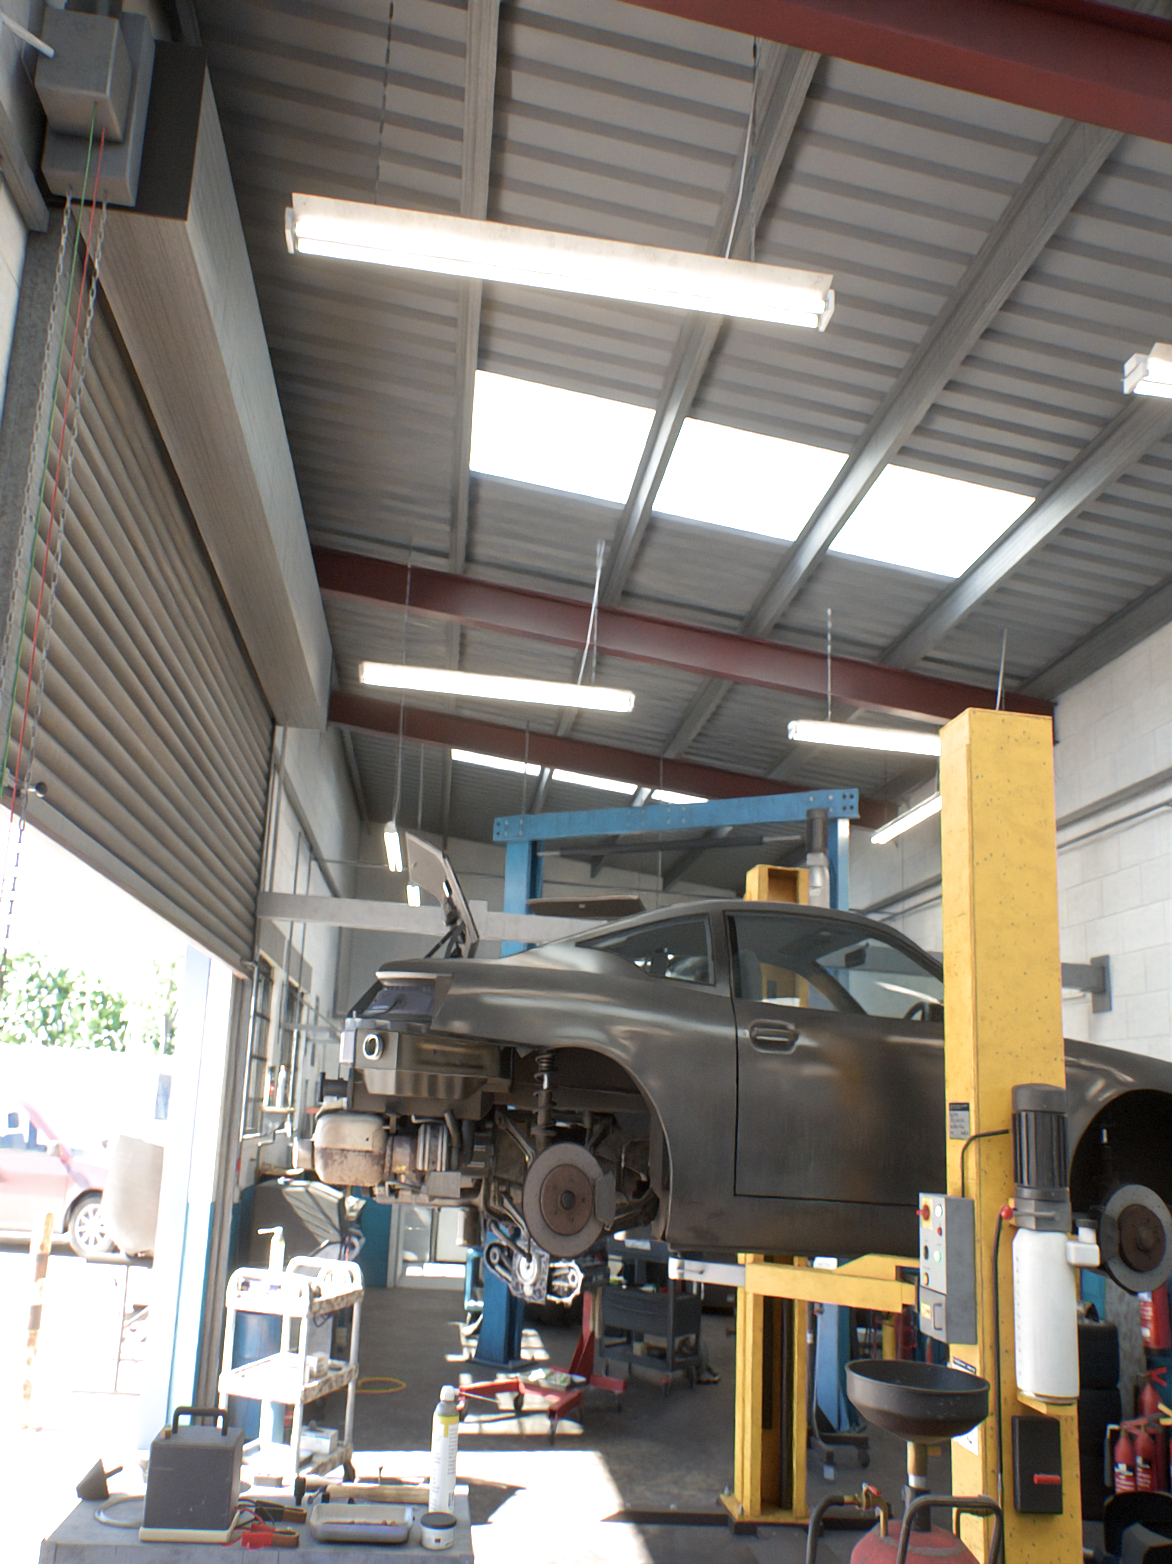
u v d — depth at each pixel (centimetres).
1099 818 799.1
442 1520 270.0
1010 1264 368.3
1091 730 816.2
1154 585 722.8
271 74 463.7
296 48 454.0
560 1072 466.5
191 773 539.4
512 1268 796.8
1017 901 390.9
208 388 405.9
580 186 493.2
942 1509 658.1
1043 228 448.4
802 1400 612.4
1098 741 806.3
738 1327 636.2
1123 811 770.9
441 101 462.9
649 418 645.0
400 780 1462.7
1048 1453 354.6
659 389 624.0
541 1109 447.8
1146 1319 686.6
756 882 663.5
